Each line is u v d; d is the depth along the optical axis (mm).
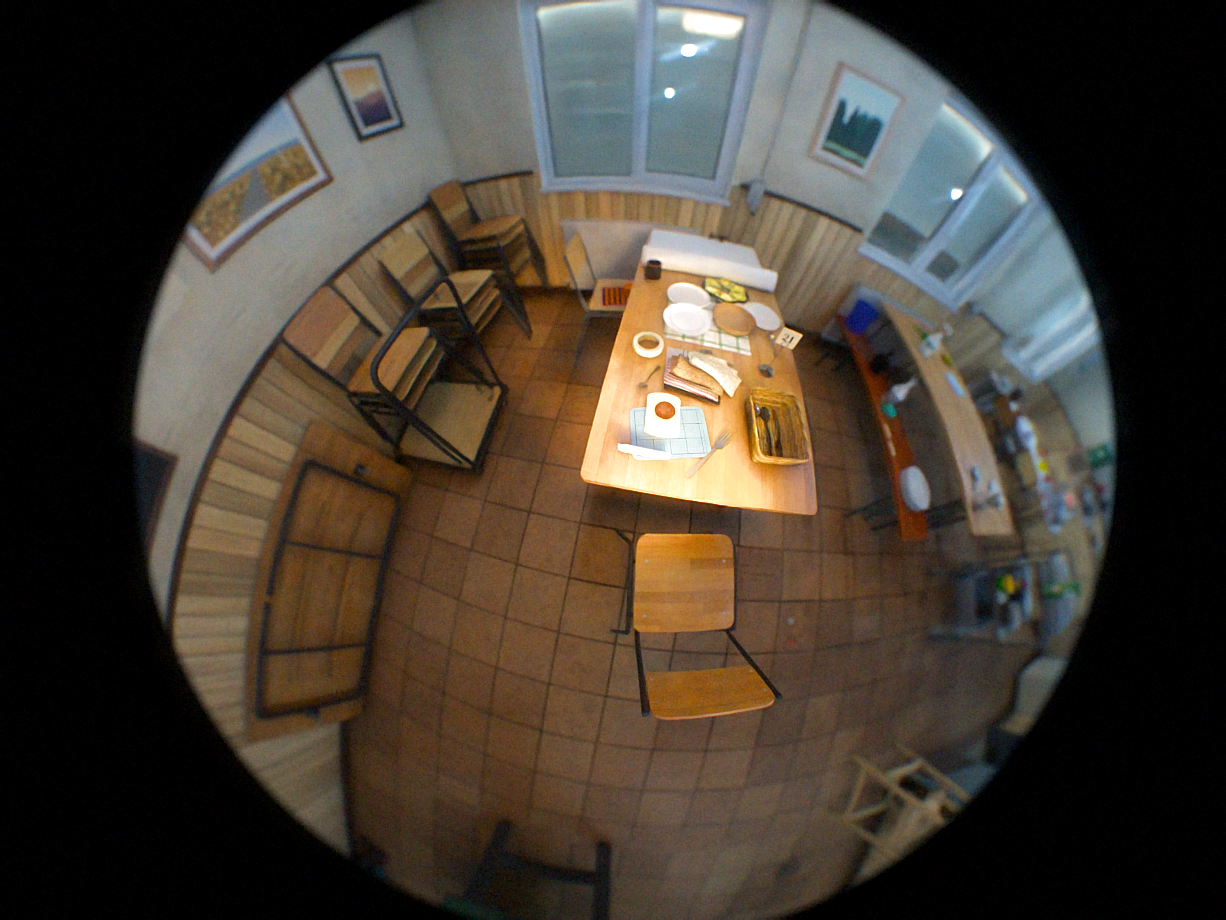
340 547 911
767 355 907
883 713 794
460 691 945
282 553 595
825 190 916
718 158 1011
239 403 404
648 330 933
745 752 826
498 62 466
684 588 836
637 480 698
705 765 808
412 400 944
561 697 984
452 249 1285
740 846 495
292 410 661
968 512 642
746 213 1242
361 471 1031
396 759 663
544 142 1009
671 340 914
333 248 619
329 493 871
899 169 575
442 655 1019
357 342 842
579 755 842
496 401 1479
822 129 599
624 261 1704
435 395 1497
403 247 928
